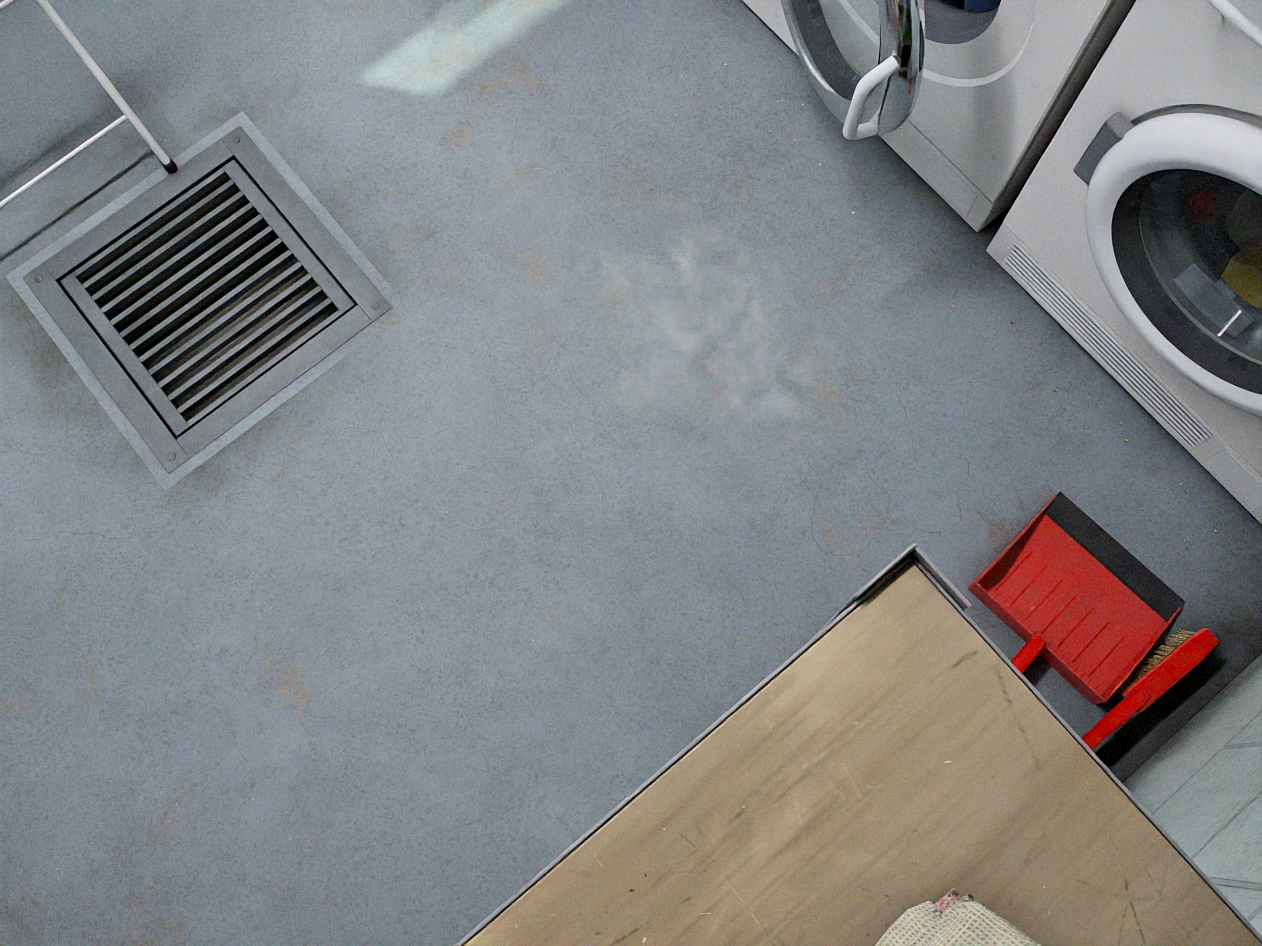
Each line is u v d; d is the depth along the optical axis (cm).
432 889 172.7
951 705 51.5
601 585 184.2
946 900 49.2
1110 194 153.4
